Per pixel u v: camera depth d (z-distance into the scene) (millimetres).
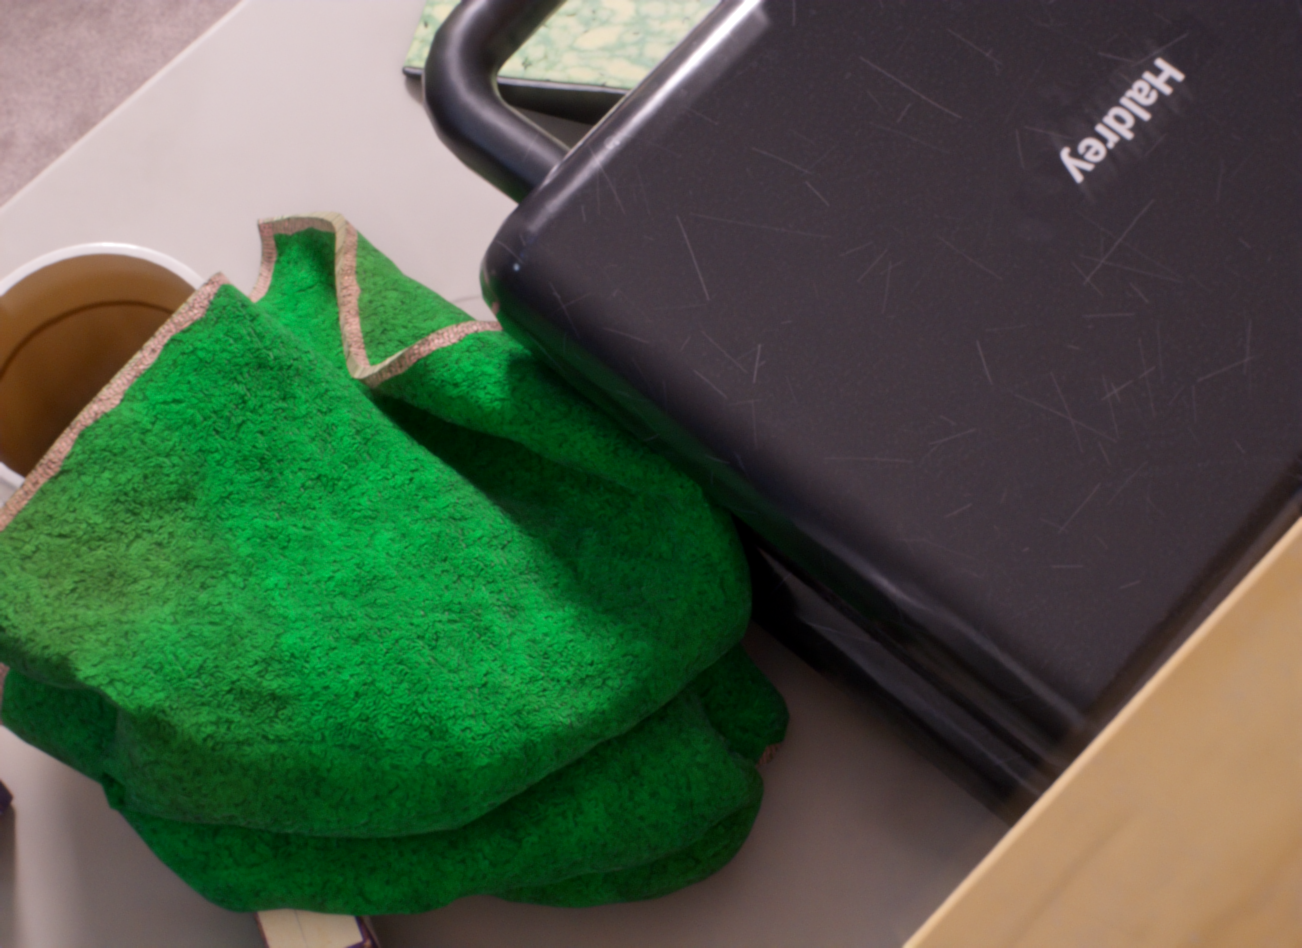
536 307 767
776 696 822
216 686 720
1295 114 782
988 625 729
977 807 832
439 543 775
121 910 820
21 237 901
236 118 918
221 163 911
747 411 750
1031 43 791
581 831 763
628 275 763
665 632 775
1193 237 768
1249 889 354
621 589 788
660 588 787
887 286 762
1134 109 782
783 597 811
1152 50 790
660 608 781
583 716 759
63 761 772
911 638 744
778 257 766
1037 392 751
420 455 795
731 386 752
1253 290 762
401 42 928
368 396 851
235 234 902
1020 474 742
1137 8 795
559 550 797
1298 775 359
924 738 803
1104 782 359
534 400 793
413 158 912
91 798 833
